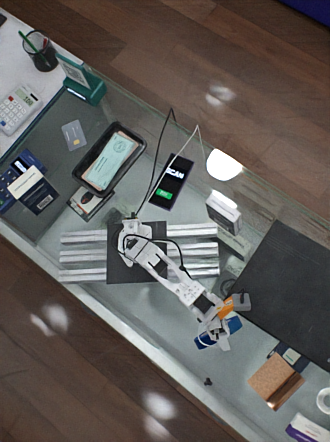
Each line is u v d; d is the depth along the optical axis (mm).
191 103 2650
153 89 2706
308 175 2451
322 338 1331
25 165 1584
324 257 1389
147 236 1454
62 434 2284
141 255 1241
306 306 1360
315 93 2565
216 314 1211
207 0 2813
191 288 1178
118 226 1492
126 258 1445
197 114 2627
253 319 1370
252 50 2685
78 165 1585
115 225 1494
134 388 2293
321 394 1305
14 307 2481
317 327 1341
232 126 2580
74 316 2425
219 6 2791
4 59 1763
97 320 2403
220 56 2703
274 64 2644
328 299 1357
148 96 2699
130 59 2779
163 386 2277
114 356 2345
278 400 1300
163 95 2687
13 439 2307
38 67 1730
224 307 1205
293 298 1370
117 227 1491
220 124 2593
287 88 2595
